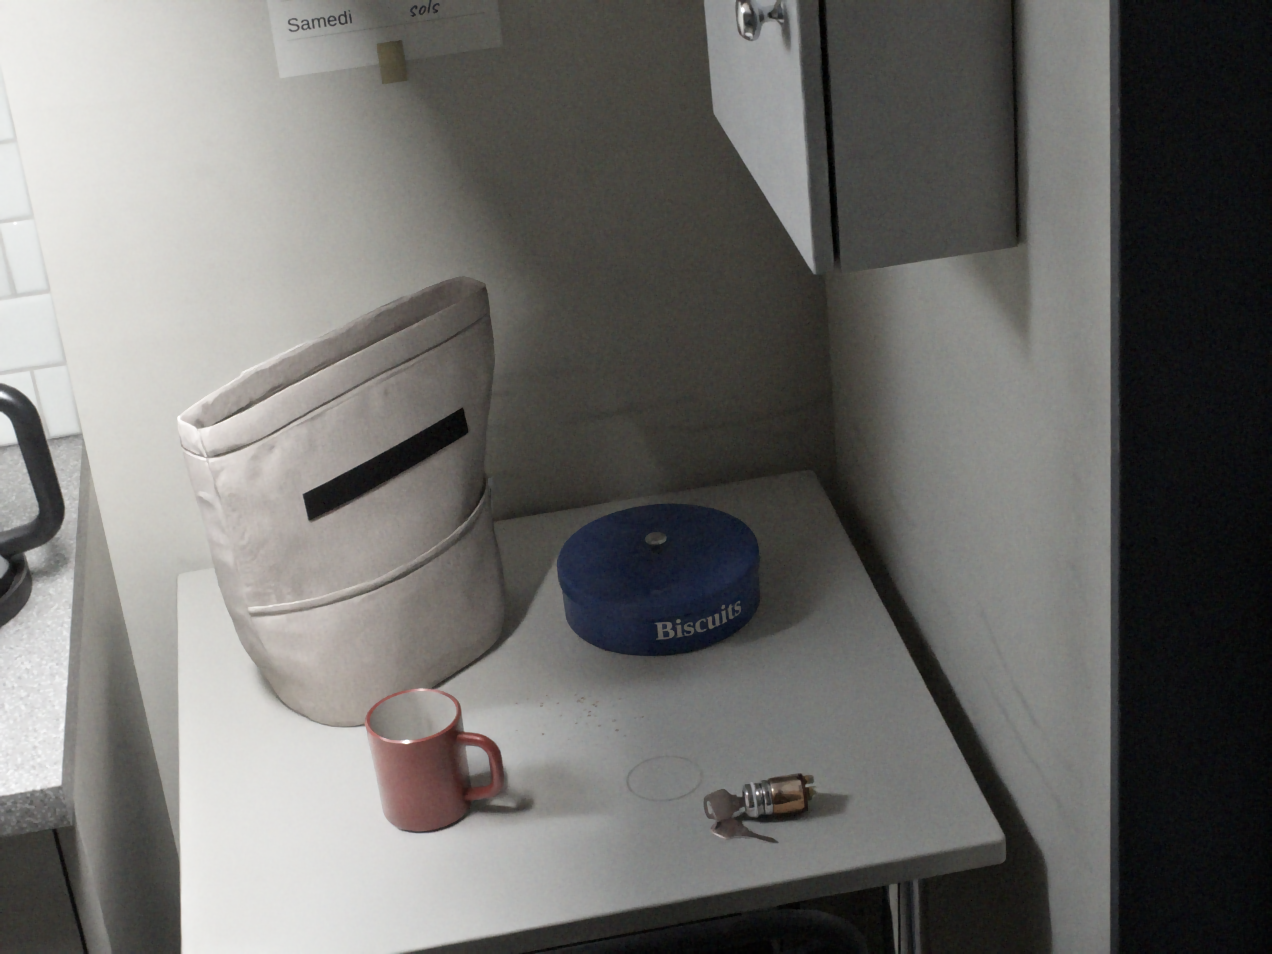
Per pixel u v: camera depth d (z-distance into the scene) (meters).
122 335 2.344
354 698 2.144
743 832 1.979
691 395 2.484
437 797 2.004
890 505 2.322
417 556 2.145
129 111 2.245
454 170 2.328
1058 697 1.838
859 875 1.933
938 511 2.129
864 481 2.425
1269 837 1.762
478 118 2.309
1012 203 1.725
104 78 2.227
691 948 1.799
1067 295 1.648
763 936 1.807
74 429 2.374
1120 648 1.661
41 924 1.950
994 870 2.140
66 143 2.248
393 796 2.007
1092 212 1.564
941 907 2.392
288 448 2.037
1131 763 1.708
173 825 2.609
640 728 2.127
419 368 2.132
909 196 1.708
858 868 1.930
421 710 2.048
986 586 2.003
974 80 1.677
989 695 2.054
